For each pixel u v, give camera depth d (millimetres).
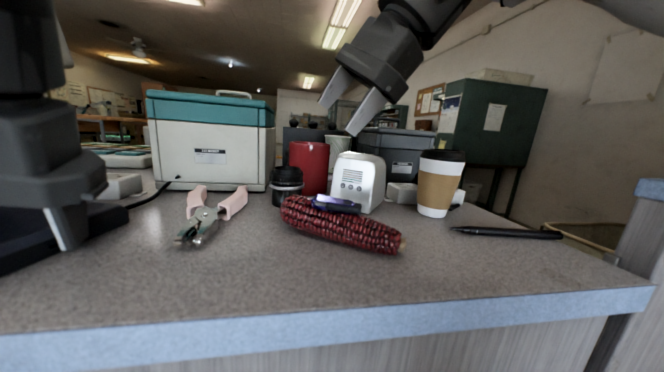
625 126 1847
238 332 146
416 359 208
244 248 220
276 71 8122
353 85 9506
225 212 284
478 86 2258
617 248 246
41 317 131
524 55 2680
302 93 12064
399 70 251
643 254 228
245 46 5754
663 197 217
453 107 2375
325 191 428
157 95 332
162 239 224
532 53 2590
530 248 268
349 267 202
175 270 180
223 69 8456
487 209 3052
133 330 133
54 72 140
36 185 143
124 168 501
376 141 476
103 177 182
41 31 127
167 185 360
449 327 179
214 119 353
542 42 2489
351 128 276
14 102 133
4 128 126
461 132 2355
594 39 2057
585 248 1015
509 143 2492
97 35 5796
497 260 234
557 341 240
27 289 150
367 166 328
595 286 203
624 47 1868
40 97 148
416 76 5032
